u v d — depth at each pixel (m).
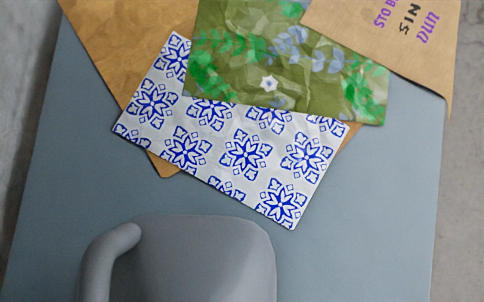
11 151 0.536
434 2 0.552
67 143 0.528
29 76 0.552
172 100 0.531
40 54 0.569
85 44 0.544
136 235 0.292
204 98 0.531
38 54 0.565
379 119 0.529
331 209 0.518
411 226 0.515
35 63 0.561
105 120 0.532
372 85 0.535
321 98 0.533
